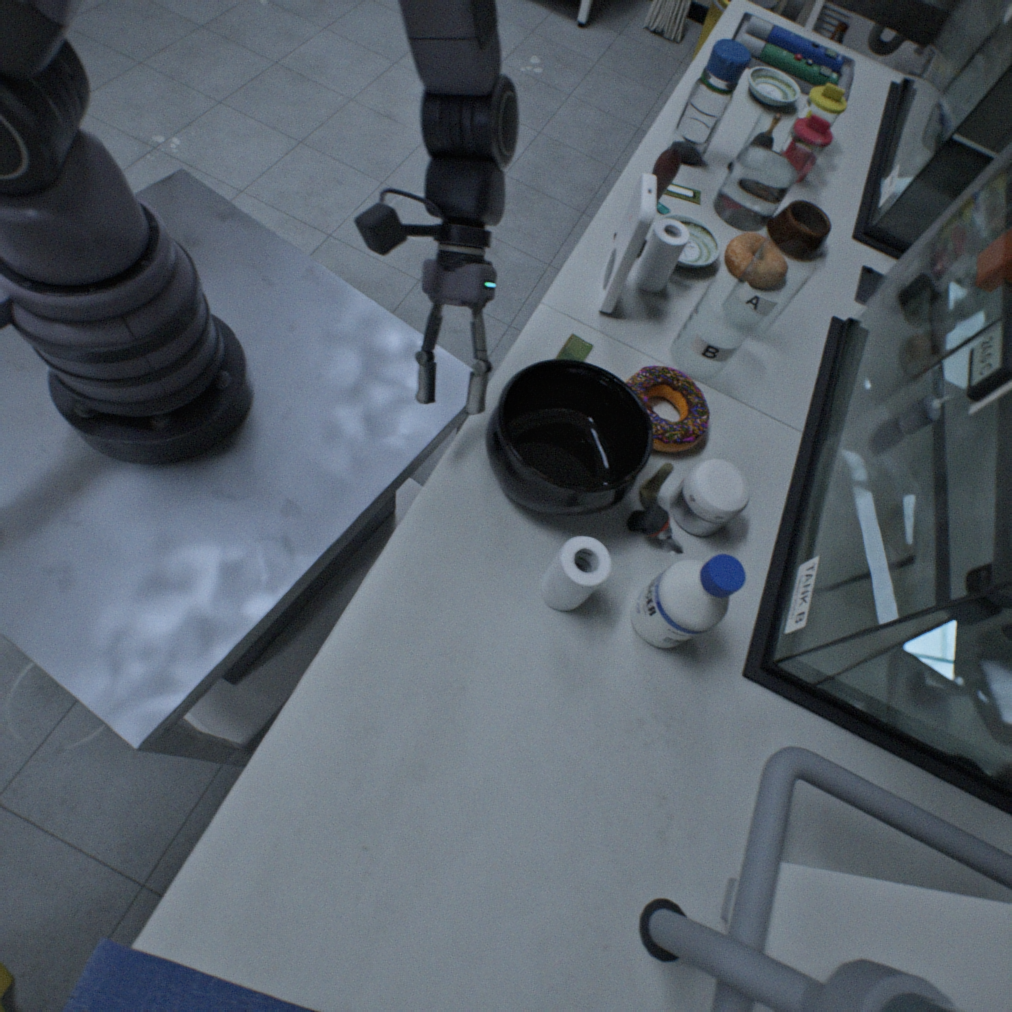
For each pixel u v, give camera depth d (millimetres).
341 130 1928
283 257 827
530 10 2487
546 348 673
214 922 396
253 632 612
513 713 491
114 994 369
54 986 918
